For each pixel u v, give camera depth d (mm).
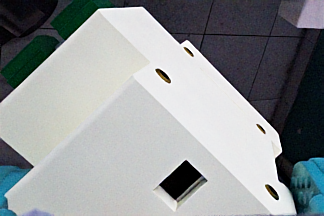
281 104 2041
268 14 1723
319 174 108
